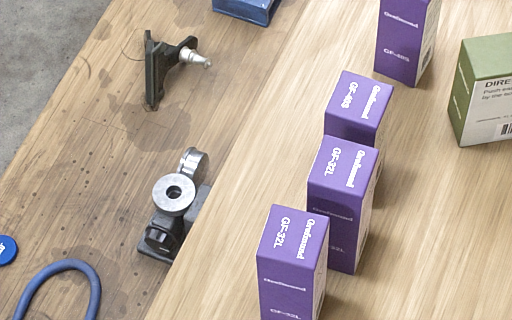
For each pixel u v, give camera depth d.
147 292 1.325
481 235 0.742
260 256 0.614
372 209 0.756
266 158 0.780
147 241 1.307
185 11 1.553
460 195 0.759
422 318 0.712
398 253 0.737
